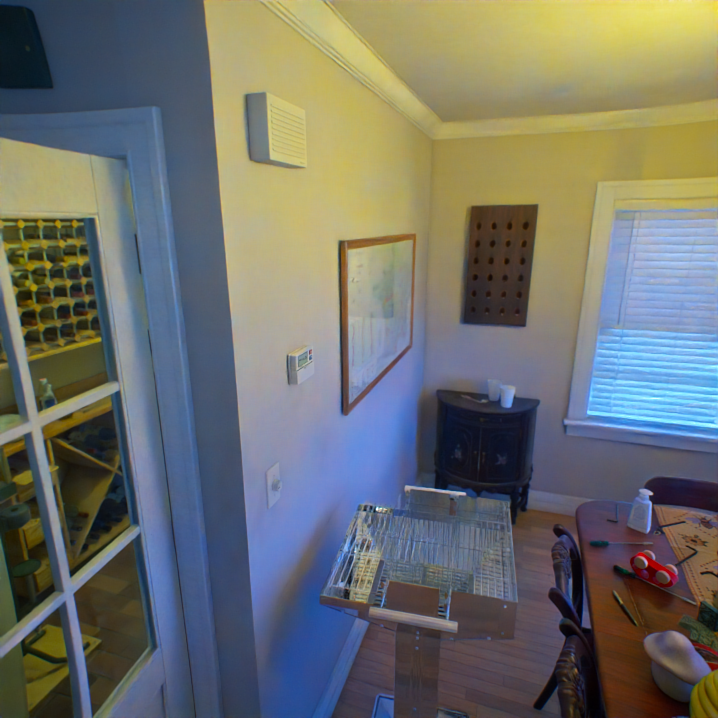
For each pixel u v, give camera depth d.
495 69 1.877
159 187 1.053
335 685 2.049
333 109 1.552
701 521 1.971
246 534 1.270
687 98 2.426
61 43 1.058
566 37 1.565
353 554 1.686
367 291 1.987
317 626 1.829
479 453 3.092
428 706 1.658
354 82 1.701
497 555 1.677
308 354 1.461
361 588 1.608
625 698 1.258
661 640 1.266
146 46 1.000
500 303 3.069
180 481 1.274
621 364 3.029
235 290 1.117
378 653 2.291
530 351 3.159
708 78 2.131
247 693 1.433
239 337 1.149
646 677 1.314
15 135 1.142
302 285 1.446
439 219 3.117
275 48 1.193
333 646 2.031
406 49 1.651
